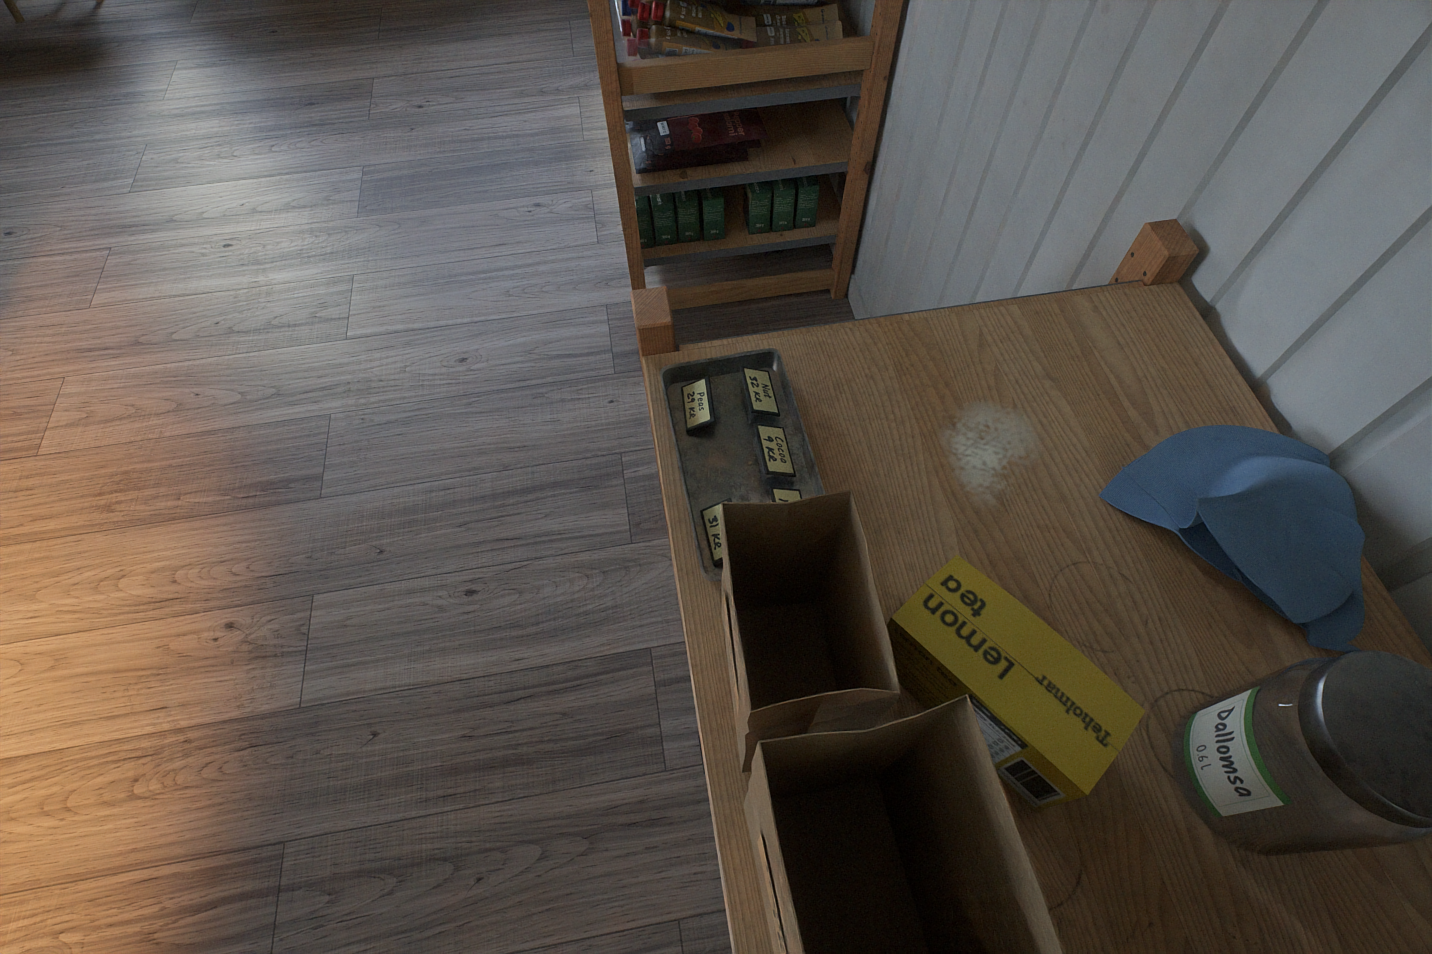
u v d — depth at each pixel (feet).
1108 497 1.818
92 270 5.941
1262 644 1.636
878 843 1.426
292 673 4.252
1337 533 1.655
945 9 3.546
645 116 4.278
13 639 4.367
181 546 4.672
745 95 4.292
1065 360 2.052
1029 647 1.382
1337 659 1.193
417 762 3.998
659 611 4.429
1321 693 1.162
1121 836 1.442
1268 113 1.877
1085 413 1.959
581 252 6.007
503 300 5.740
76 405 5.248
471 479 4.911
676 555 1.756
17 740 4.071
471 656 4.296
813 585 1.586
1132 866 1.415
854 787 1.478
